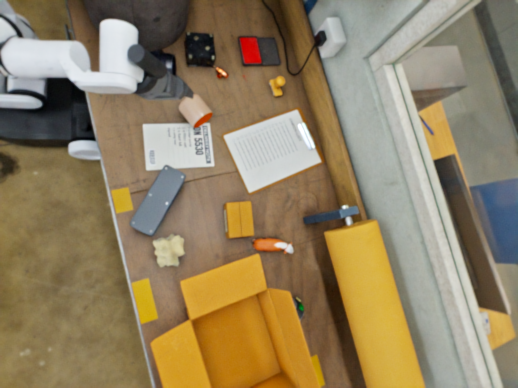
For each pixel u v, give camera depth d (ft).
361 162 3.361
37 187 5.453
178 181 2.948
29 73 1.973
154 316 3.012
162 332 3.012
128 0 2.632
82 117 5.196
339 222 3.755
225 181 3.426
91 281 5.472
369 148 3.190
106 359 5.355
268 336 3.291
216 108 3.526
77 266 5.445
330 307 3.554
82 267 5.465
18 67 1.938
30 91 4.641
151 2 2.727
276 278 3.424
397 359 2.598
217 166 3.426
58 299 5.287
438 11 2.250
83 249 5.513
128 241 3.050
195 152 3.372
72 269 5.416
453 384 2.829
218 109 3.531
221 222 3.344
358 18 2.914
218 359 3.112
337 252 2.777
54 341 5.179
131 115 3.243
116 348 5.424
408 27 2.512
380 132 2.990
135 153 3.196
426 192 2.763
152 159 3.229
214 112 3.512
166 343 2.407
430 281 2.827
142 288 3.020
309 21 3.658
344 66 3.260
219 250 3.292
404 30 2.554
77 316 5.329
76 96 5.283
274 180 3.579
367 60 3.011
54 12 5.987
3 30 1.971
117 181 3.105
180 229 3.210
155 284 3.061
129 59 1.879
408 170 2.857
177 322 3.065
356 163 3.446
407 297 3.150
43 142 5.256
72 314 5.312
